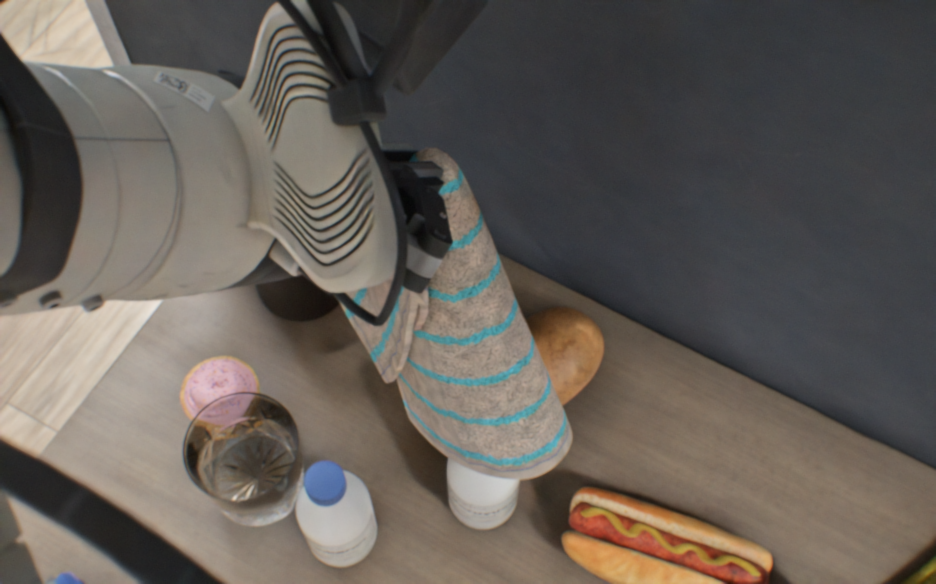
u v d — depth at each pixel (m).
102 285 0.329
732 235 0.814
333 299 0.981
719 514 0.912
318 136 0.352
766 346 0.914
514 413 0.661
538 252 0.986
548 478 0.927
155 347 0.984
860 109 0.653
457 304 0.608
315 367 0.973
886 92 0.634
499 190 0.935
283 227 0.362
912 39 0.597
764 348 0.918
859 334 0.833
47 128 0.288
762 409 0.951
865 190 0.705
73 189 0.296
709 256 0.851
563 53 0.749
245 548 0.906
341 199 0.351
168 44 1.040
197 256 0.355
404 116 0.920
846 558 0.897
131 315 2.000
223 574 0.897
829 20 0.613
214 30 0.973
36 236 0.282
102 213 0.310
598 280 0.970
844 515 0.911
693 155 0.763
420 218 0.457
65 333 1.987
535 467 0.685
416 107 0.899
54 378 1.950
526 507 0.917
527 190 0.911
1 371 1.957
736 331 0.919
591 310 0.993
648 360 0.972
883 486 0.921
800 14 0.620
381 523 0.913
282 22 0.353
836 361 0.879
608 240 0.908
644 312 0.973
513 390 0.653
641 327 0.985
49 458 0.941
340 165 0.350
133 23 1.043
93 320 1.997
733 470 0.928
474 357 0.634
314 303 0.966
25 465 0.175
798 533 0.905
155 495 0.926
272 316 0.995
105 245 0.315
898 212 0.707
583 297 0.999
